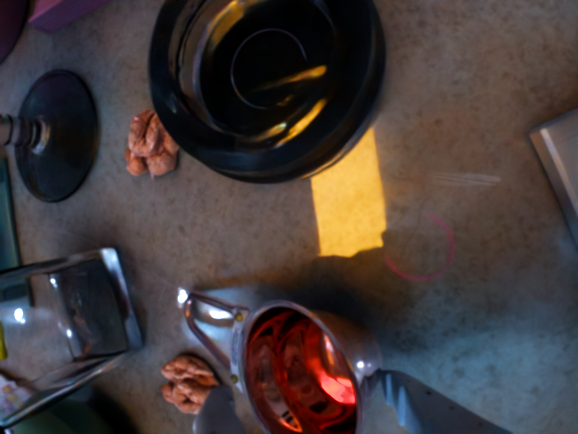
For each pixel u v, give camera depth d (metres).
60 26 0.170
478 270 0.116
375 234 0.127
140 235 0.159
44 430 0.132
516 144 0.111
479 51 0.113
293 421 0.110
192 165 0.149
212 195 0.146
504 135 0.112
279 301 0.103
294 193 0.135
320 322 0.091
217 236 0.147
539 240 0.110
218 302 0.129
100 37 0.163
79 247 0.172
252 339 0.118
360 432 0.080
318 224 0.133
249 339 0.117
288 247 0.137
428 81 0.119
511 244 0.113
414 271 0.123
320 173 0.132
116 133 0.161
